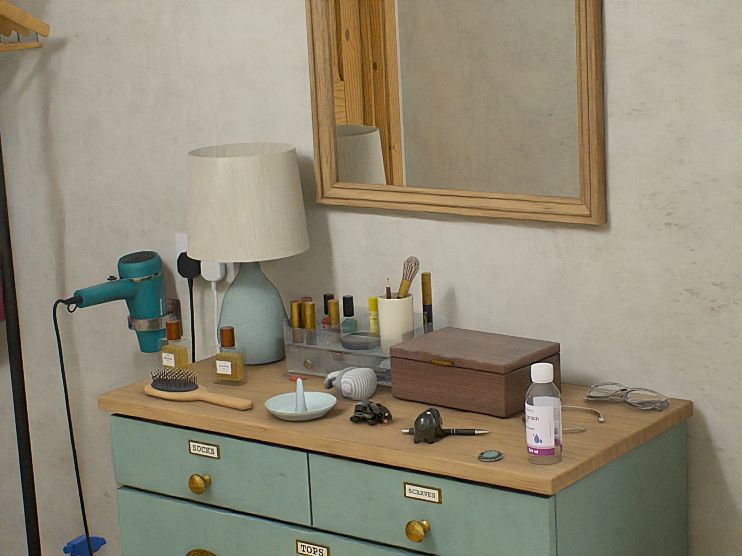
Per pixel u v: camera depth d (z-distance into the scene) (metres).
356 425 2.643
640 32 2.634
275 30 3.078
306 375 2.946
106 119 3.388
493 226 2.874
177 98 3.259
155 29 3.258
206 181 2.934
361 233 3.050
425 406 2.725
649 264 2.706
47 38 3.444
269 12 3.078
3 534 3.857
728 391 2.666
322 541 2.656
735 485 2.692
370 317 2.976
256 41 3.110
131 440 2.878
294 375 2.950
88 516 3.664
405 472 2.526
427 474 2.506
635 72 2.653
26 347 3.677
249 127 3.162
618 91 2.678
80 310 3.548
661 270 2.695
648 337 2.734
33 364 3.674
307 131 3.079
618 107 2.684
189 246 2.997
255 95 3.137
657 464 2.630
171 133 3.287
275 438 2.655
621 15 2.648
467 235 2.910
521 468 2.400
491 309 2.910
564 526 2.416
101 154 3.416
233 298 3.020
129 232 3.412
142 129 3.332
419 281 2.993
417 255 2.984
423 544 2.532
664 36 2.611
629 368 2.767
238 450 2.728
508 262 2.870
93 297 3.183
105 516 3.630
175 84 3.255
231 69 3.160
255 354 3.015
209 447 2.764
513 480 2.391
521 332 2.882
